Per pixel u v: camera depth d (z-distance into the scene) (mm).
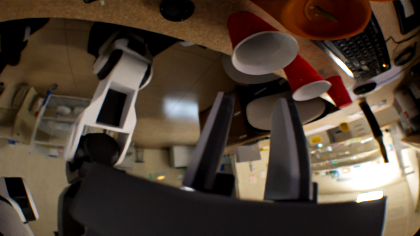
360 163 2658
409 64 243
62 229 143
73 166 366
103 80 408
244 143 1378
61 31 626
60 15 119
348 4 62
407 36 133
